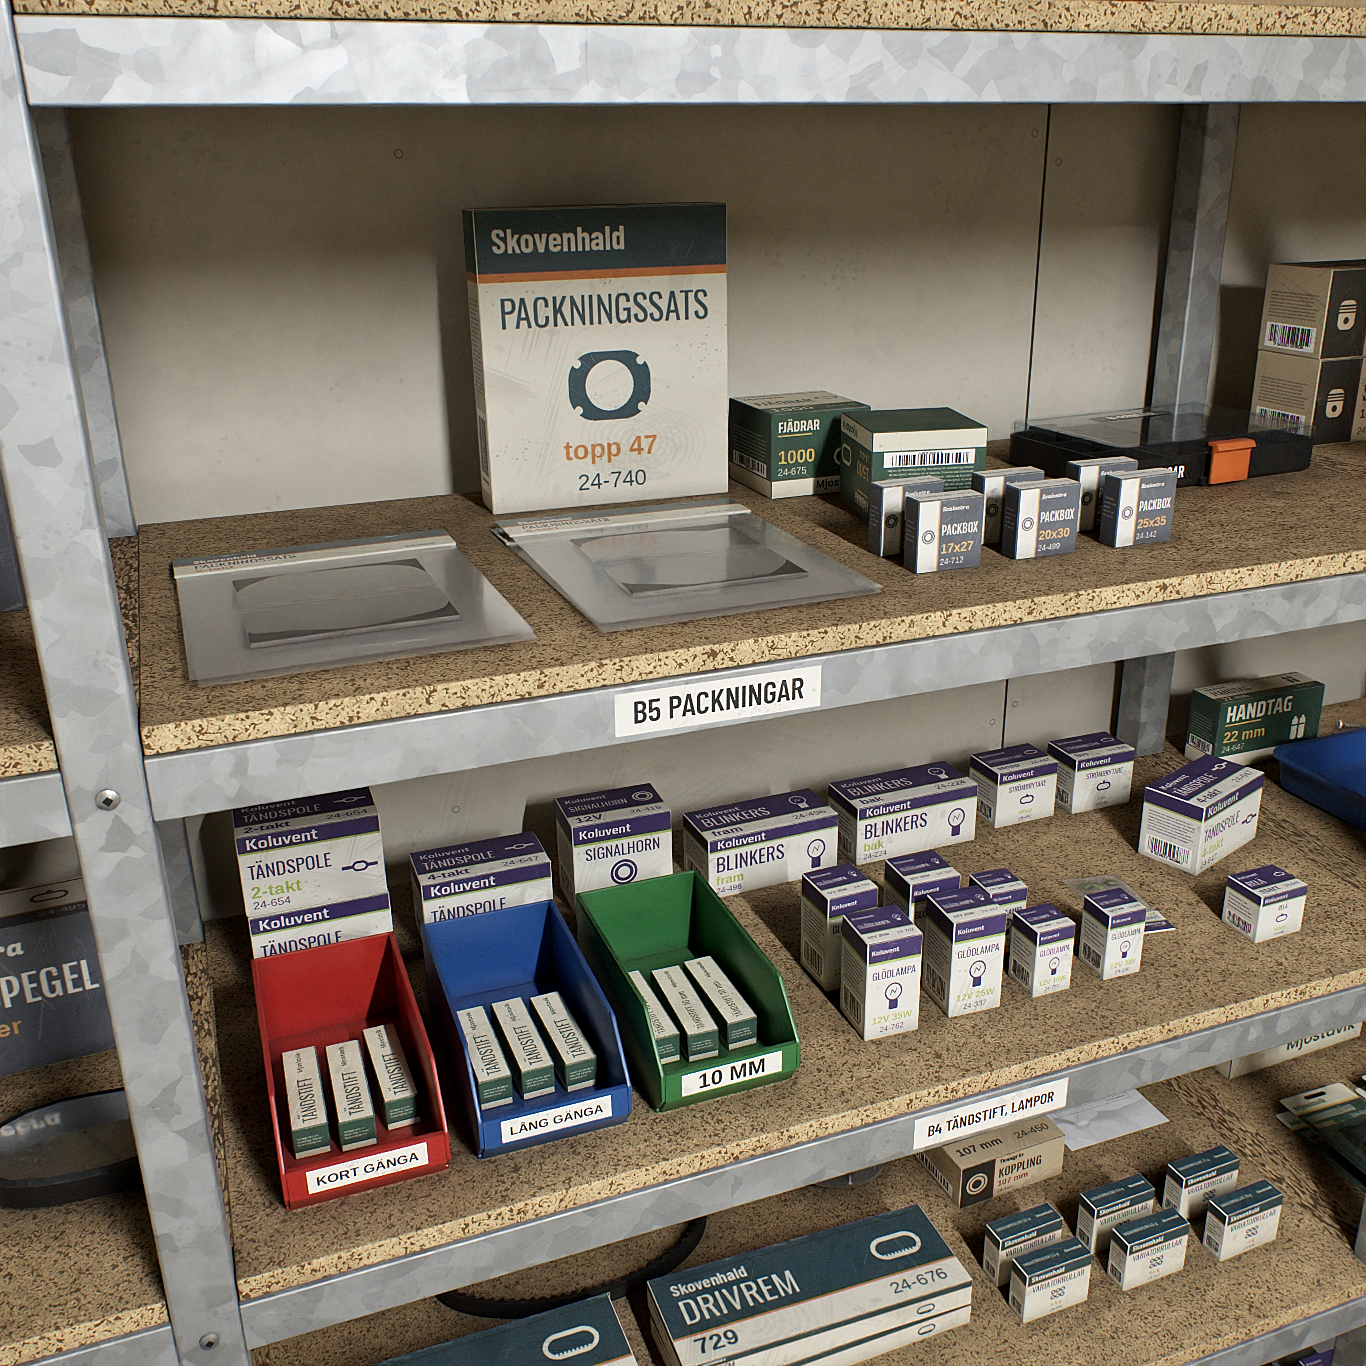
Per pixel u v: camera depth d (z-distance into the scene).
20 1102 0.965
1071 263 1.312
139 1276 0.812
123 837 0.689
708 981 1.043
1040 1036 1.018
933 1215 1.337
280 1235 0.841
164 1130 0.752
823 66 0.689
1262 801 1.377
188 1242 0.781
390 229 1.079
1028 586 0.875
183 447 1.077
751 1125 0.929
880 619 0.818
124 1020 0.722
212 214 1.029
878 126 1.196
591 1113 0.905
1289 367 1.276
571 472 1.084
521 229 1.008
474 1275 0.866
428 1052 0.890
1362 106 1.374
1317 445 1.273
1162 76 0.760
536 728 0.754
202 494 1.094
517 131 1.089
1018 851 1.287
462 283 1.112
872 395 1.282
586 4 0.641
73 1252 0.830
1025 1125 1.385
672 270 1.056
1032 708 1.478
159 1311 0.794
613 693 0.764
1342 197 1.402
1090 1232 1.280
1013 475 0.957
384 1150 0.856
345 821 1.065
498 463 1.062
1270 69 0.784
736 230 1.181
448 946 1.051
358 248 1.075
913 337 1.277
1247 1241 1.282
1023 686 1.464
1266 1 0.858
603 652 0.771
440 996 0.978
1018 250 1.287
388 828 1.249
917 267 1.255
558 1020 0.999
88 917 0.980
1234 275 1.386
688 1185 0.906
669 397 1.089
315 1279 0.827
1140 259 1.339
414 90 0.624
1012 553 0.932
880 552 0.942
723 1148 0.911
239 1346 0.818
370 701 0.717
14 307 0.594
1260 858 1.267
